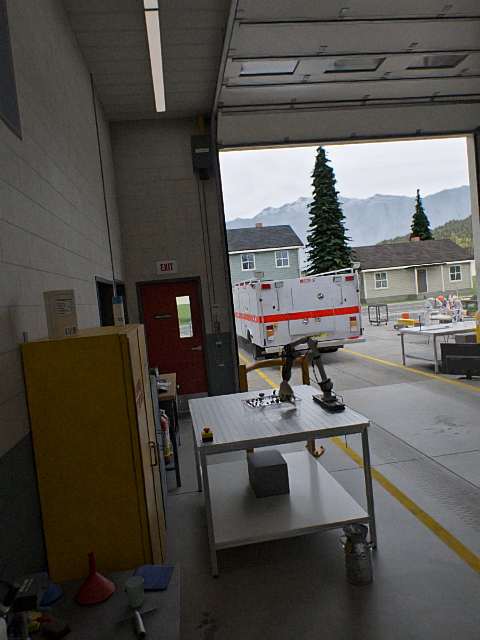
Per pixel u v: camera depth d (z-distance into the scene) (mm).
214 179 7441
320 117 7156
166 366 7622
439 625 2426
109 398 2318
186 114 7233
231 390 7615
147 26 4750
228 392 7610
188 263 7444
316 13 4706
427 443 5102
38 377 2272
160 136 7309
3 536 1860
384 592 2725
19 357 2250
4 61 2474
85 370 2298
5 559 1856
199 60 5639
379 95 6928
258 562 3154
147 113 7052
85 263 4151
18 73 2720
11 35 2661
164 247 7387
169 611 1722
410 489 4027
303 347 10771
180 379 7659
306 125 7243
